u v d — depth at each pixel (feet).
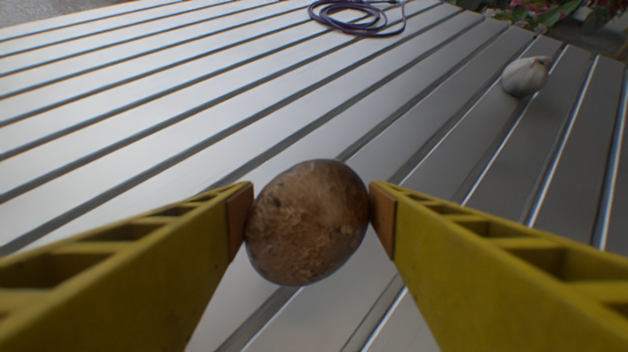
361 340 0.512
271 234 0.257
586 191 0.760
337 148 0.797
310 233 0.253
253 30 1.292
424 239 0.181
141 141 0.755
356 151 0.851
